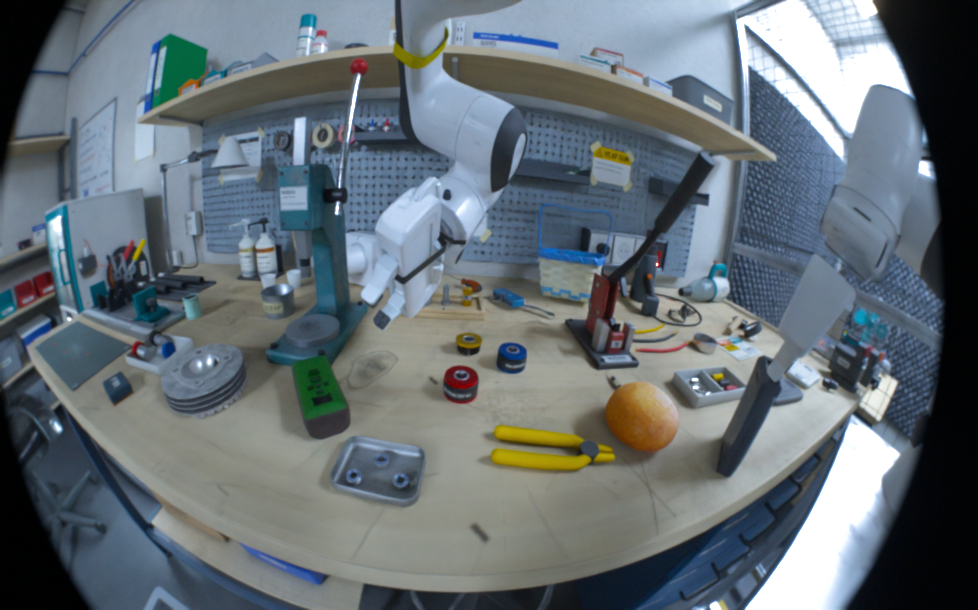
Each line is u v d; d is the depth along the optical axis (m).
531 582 0.172
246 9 0.593
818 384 0.310
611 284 0.490
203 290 0.614
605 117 0.787
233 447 0.227
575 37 0.707
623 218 0.858
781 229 0.878
